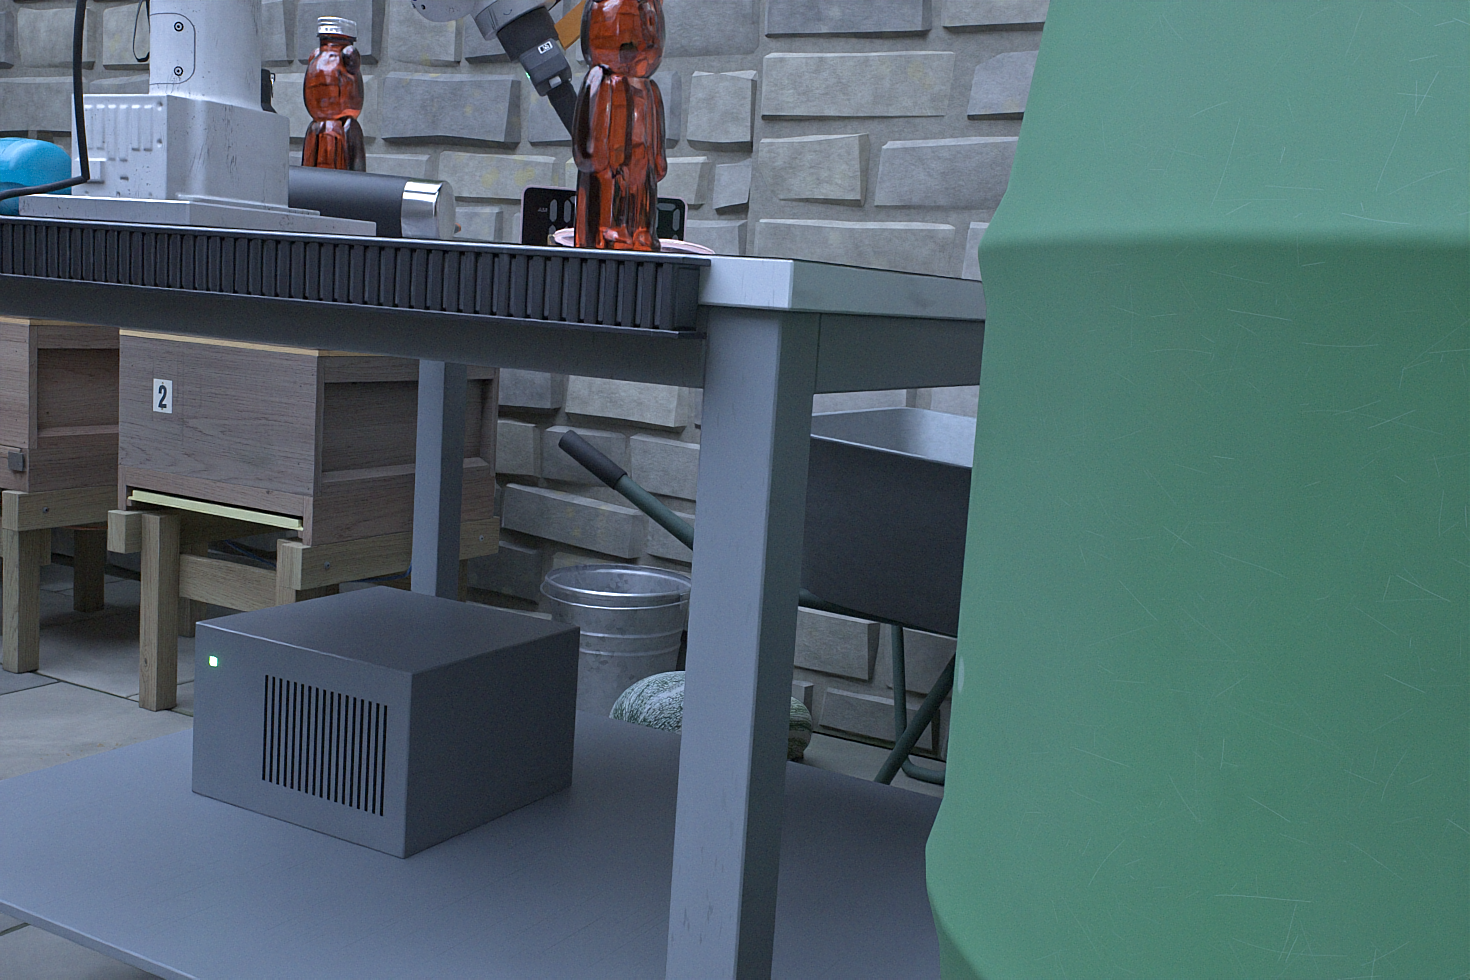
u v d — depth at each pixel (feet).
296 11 10.616
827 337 2.785
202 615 10.226
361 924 4.146
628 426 9.508
